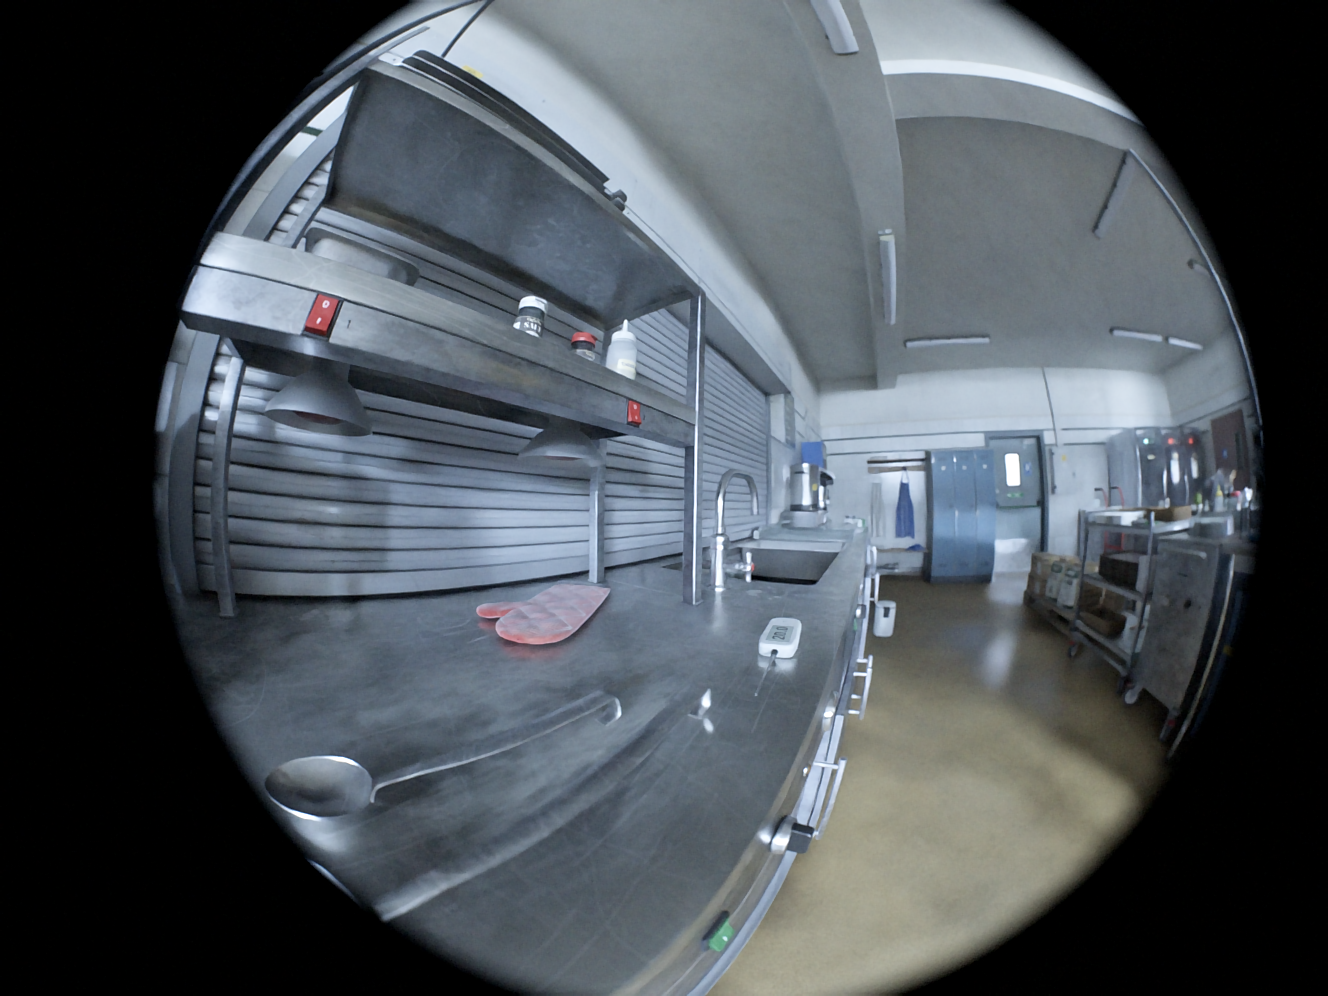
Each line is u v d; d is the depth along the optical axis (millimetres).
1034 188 825
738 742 217
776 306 3073
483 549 607
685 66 723
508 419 603
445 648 300
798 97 878
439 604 441
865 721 1172
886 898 230
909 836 440
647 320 1156
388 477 424
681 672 350
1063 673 888
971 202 1240
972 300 2327
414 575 451
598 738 210
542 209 410
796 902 301
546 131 285
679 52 633
